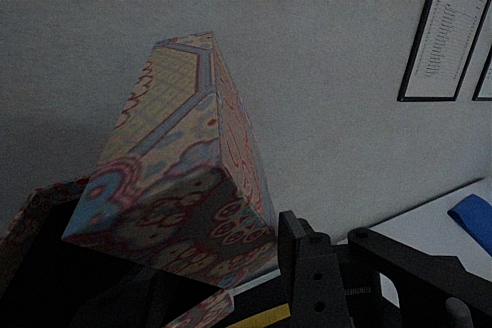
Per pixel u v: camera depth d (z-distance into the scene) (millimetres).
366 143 413
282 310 307
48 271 111
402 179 519
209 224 64
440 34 423
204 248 70
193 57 101
